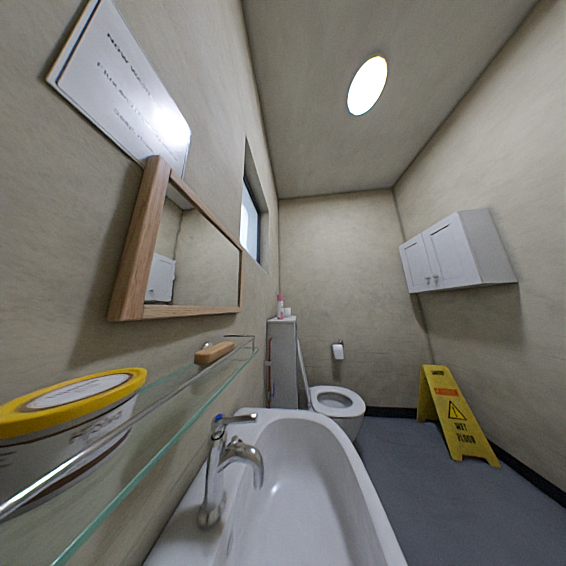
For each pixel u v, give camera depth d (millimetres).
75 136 148
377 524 217
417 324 1530
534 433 832
